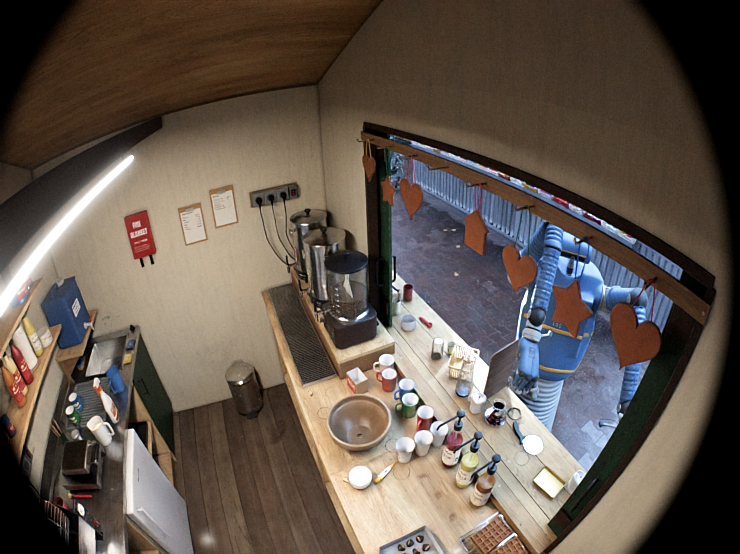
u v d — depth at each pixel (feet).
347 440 4.942
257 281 8.495
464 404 5.190
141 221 6.599
